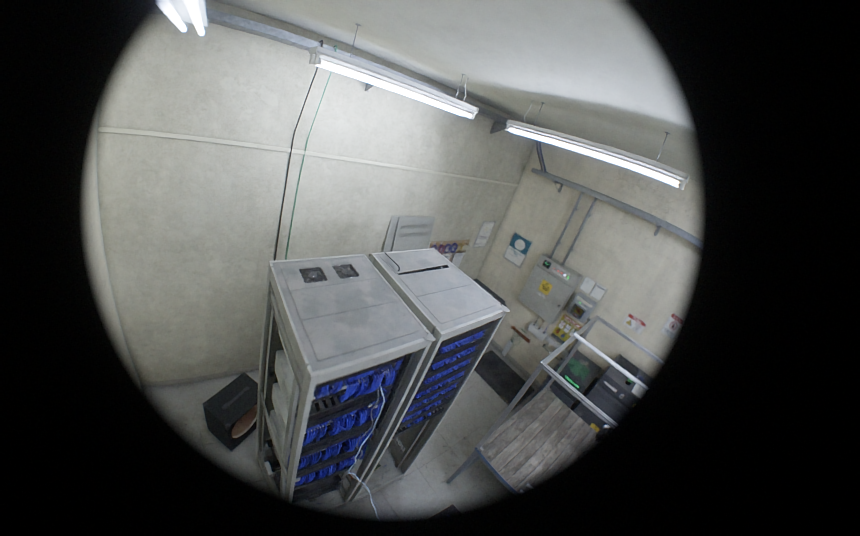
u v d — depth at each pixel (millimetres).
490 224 4103
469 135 3066
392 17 1114
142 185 1618
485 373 3667
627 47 657
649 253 2688
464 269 4263
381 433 1423
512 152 3650
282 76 1831
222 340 2441
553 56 973
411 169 2801
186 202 1821
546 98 1725
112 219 1573
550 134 1806
